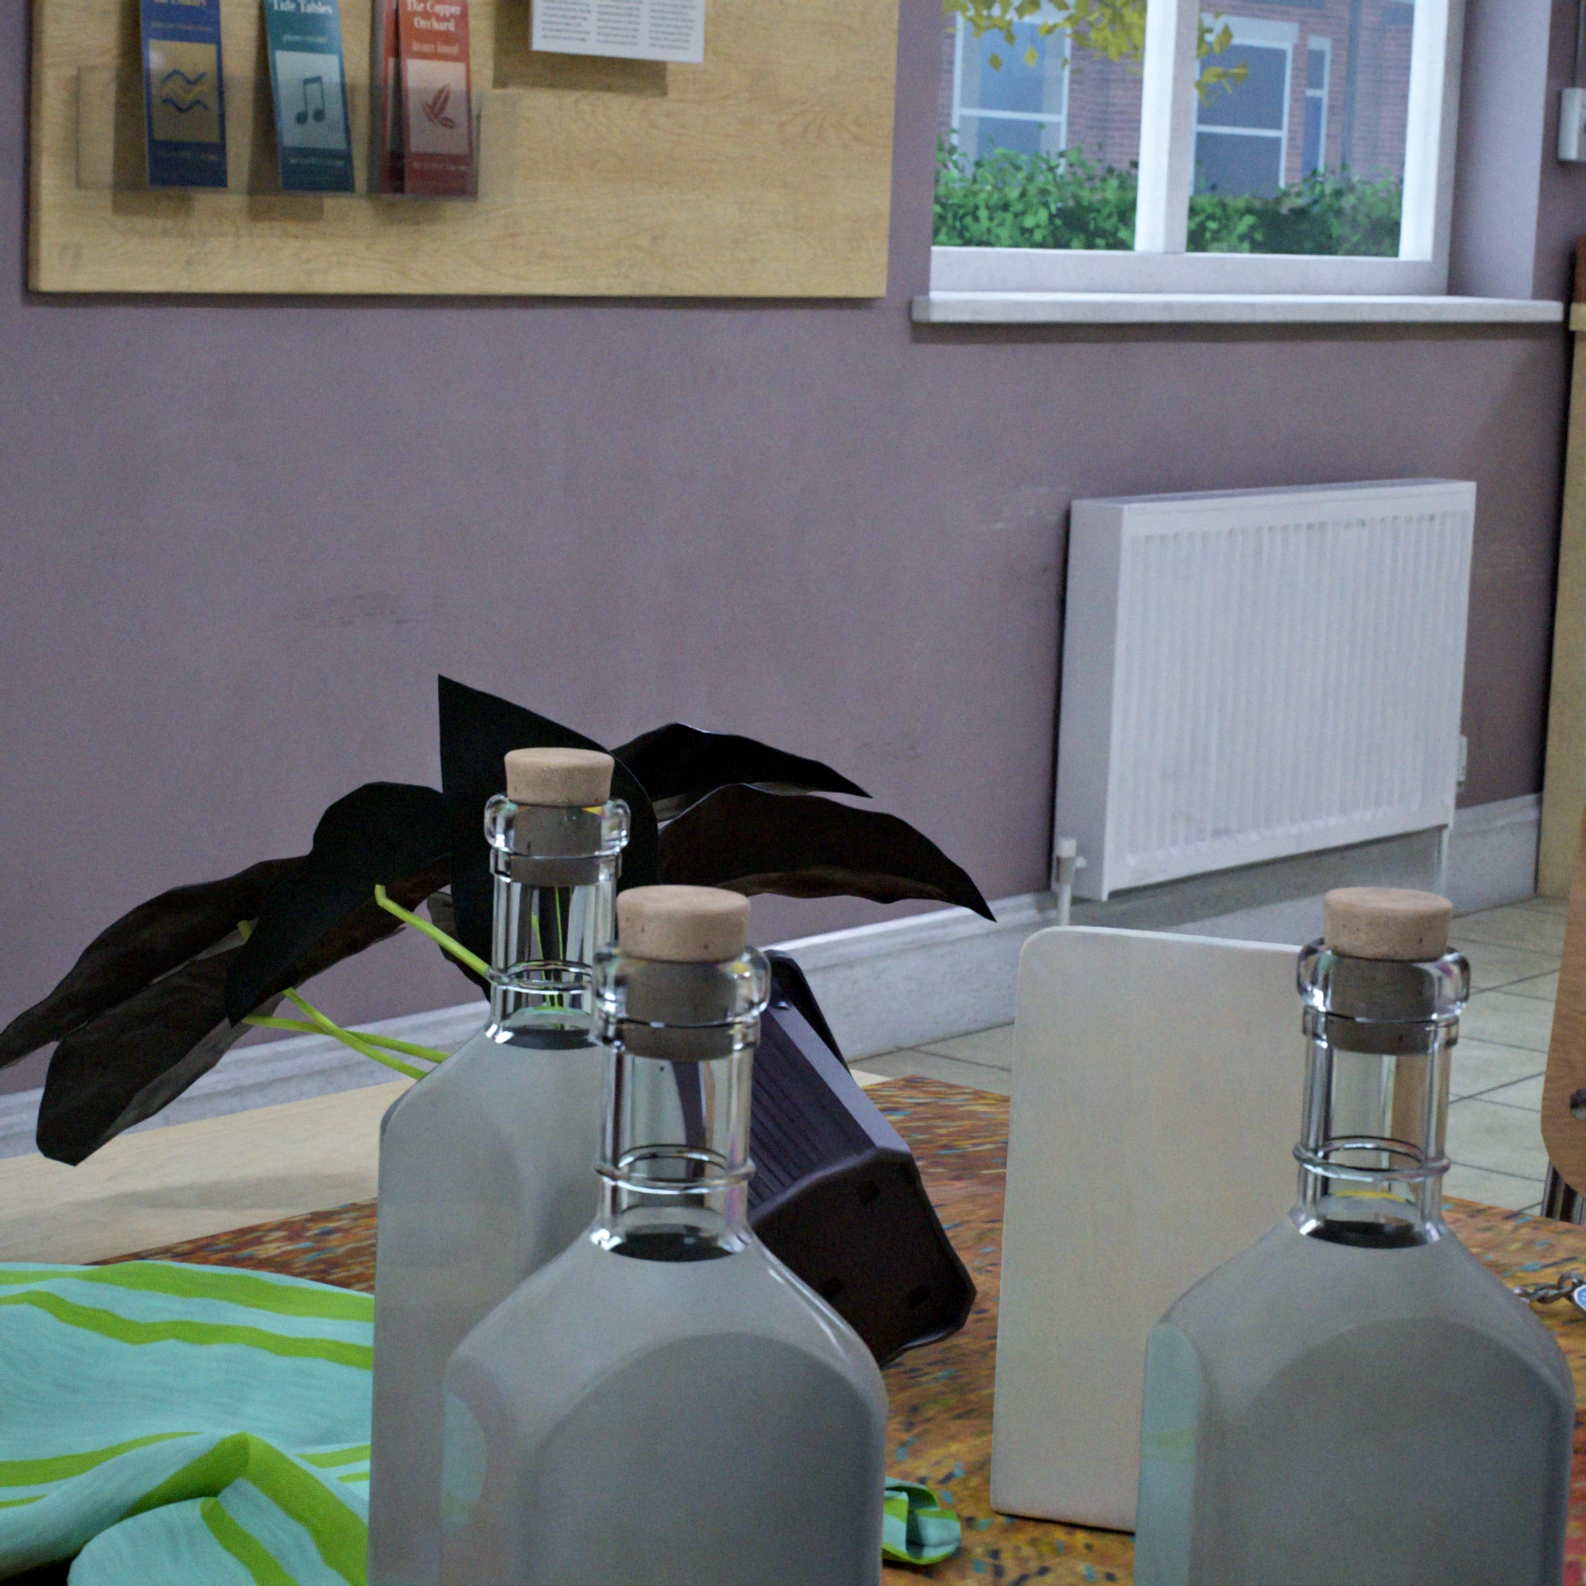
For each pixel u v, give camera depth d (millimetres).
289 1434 855
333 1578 734
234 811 3900
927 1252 899
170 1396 864
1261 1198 826
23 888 3698
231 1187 1109
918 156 4645
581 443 4239
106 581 3733
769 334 4467
